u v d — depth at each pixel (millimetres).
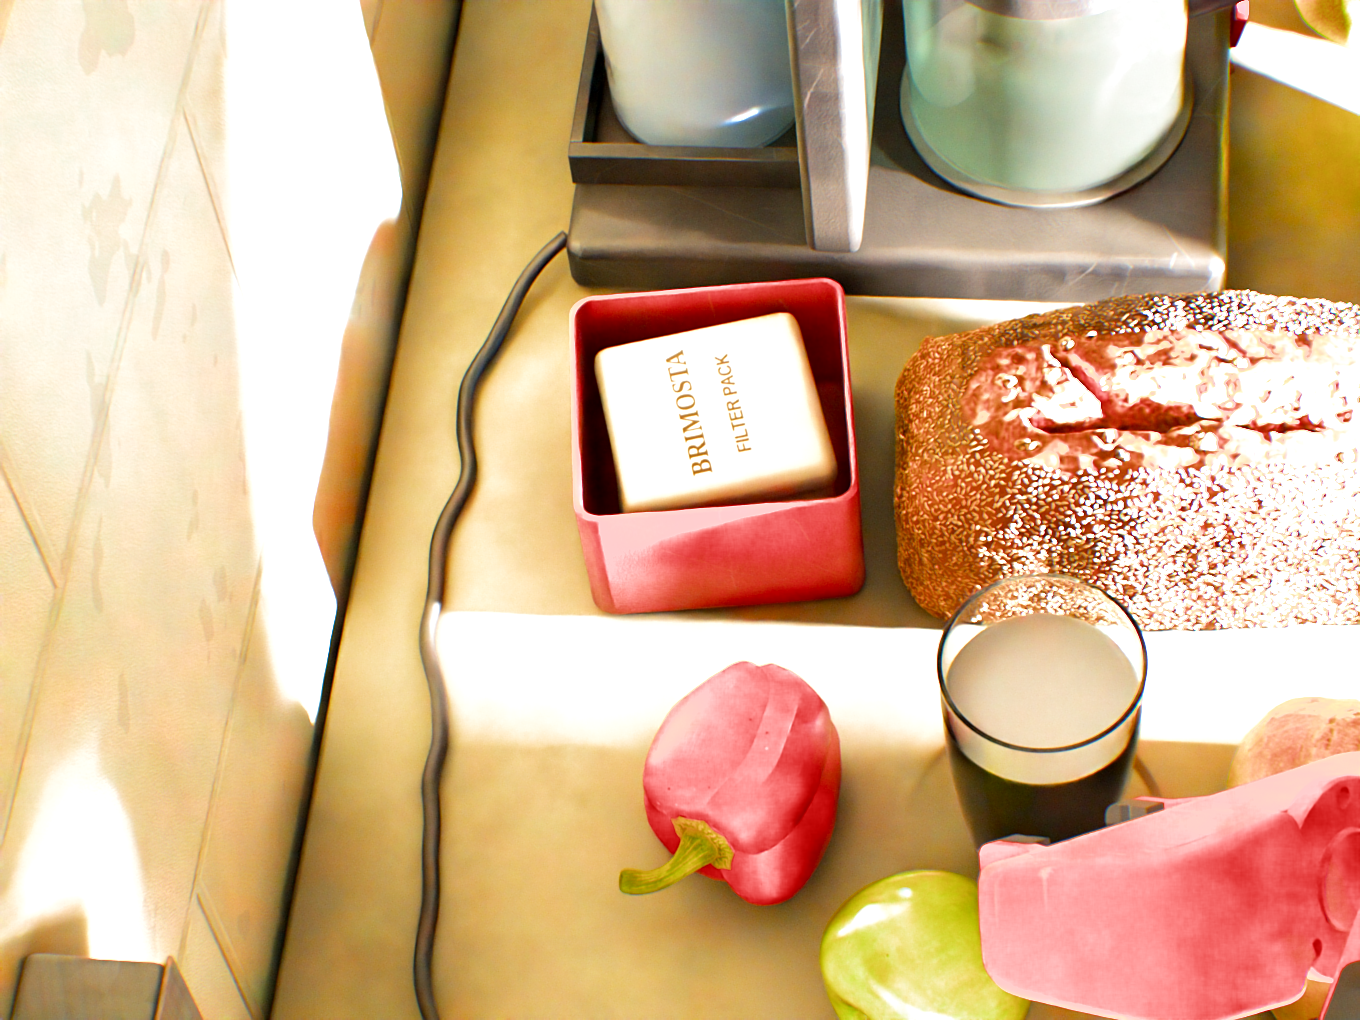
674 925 1302
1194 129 1454
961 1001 1197
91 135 1042
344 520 1409
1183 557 1307
